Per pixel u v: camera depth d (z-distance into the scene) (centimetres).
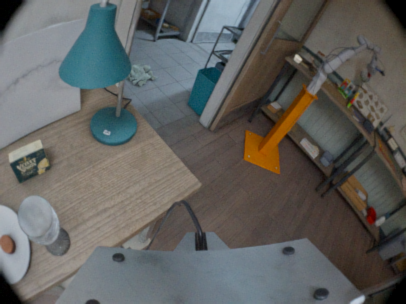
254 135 233.9
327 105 225.9
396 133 169.2
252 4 337.4
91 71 28.3
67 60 27.6
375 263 183.2
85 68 27.7
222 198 171.5
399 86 147.0
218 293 6.6
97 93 68.2
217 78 216.0
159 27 278.3
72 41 40.9
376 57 125.0
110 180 51.9
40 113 47.1
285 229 173.4
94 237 41.6
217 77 215.5
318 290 5.6
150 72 231.2
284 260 8.3
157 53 275.1
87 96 65.7
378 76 163.9
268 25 131.3
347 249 182.7
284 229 173.1
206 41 354.7
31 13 34.0
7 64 28.5
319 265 7.4
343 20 163.9
